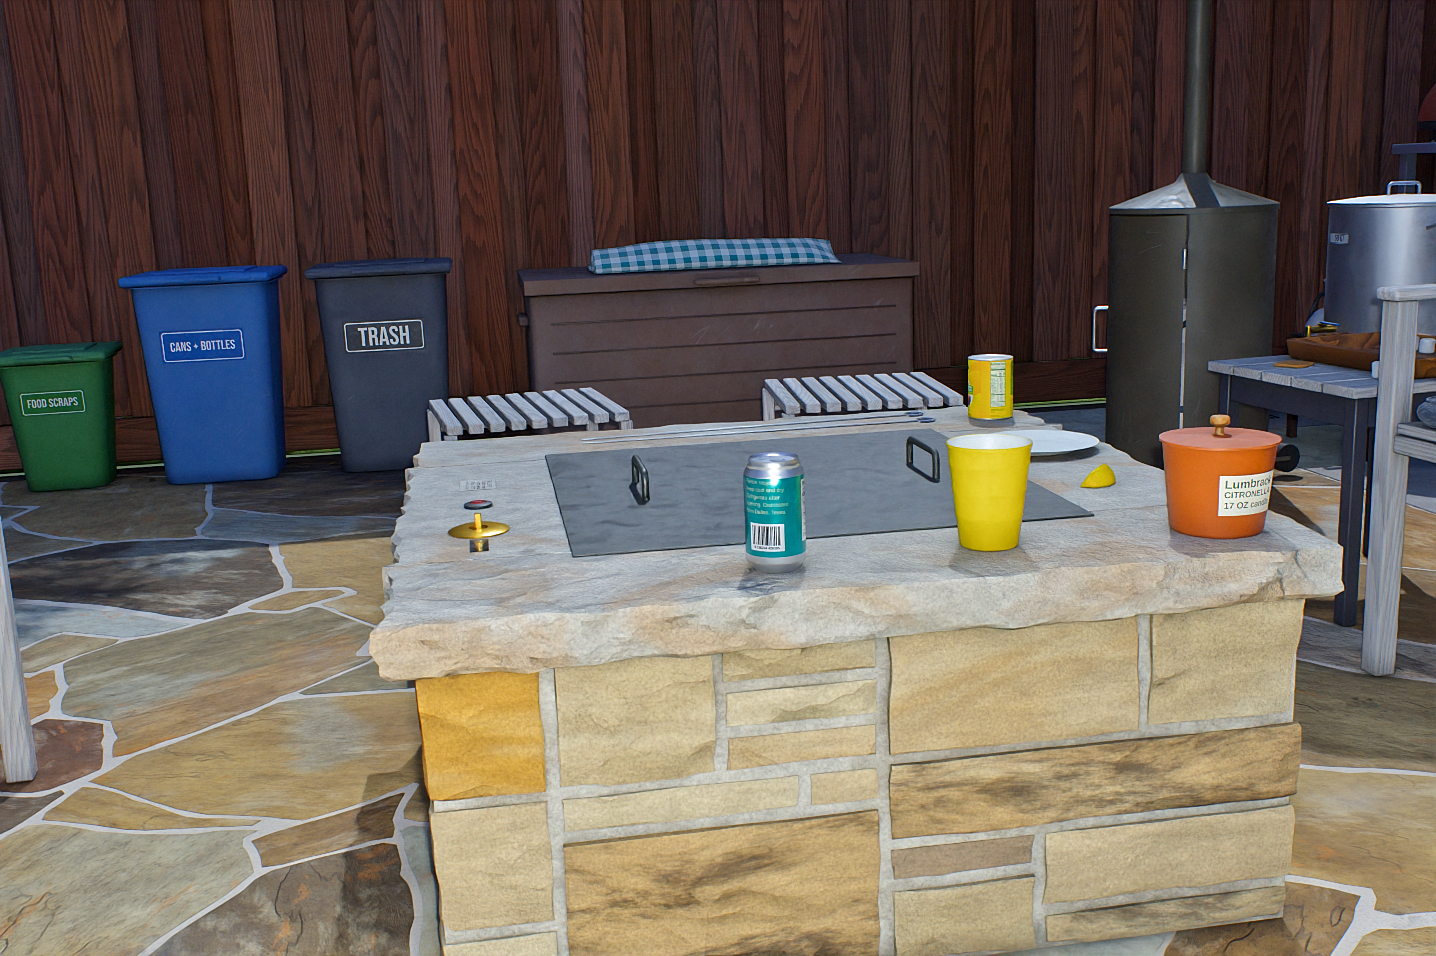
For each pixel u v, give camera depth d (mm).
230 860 1917
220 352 4354
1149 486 1854
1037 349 5310
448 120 4822
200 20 4620
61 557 3595
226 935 1723
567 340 4302
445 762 1455
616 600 1443
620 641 1425
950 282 5226
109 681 2651
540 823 1490
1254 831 1629
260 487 4358
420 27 4747
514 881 1498
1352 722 2232
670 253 4418
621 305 4307
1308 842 1847
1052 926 1616
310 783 2157
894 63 5029
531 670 1414
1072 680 1554
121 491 4379
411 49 4743
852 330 4440
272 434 4465
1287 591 1547
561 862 1506
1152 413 3780
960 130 5116
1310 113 5321
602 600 1445
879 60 5001
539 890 1505
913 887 1580
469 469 2142
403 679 1405
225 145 4725
